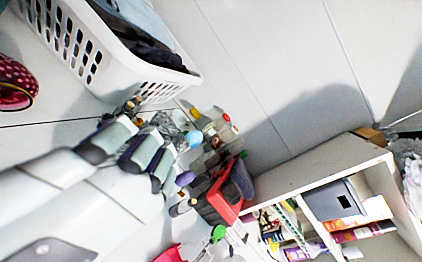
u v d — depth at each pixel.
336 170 0.422
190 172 0.164
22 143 0.250
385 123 0.552
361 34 0.464
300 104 0.581
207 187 0.528
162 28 0.439
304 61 0.520
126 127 0.096
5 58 0.223
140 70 0.314
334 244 0.586
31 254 0.058
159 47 0.604
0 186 0.053
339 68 0.507
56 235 0.063
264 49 0.530
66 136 0.302
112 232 0.083
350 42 0.477
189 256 0.388
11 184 0.055
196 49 0.577
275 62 0.540
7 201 0.054
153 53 0.406
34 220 0.059
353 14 0.449
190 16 0.536
